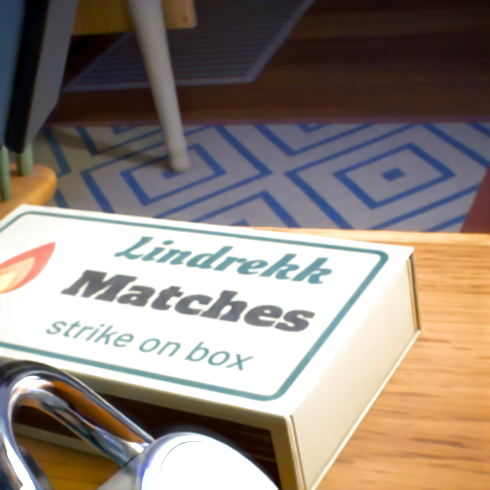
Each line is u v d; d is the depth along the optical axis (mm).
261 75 2983
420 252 294
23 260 283
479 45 2863
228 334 233
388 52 2947
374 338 238
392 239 303
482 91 2595
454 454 222
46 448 252
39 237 293
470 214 2083
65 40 102
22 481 144
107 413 170
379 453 227
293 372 217
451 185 2199
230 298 246
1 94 99
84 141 2804
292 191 2318
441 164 2289
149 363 230
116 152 2698
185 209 2345
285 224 2196
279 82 2909
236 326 236
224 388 217
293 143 2532
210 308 244
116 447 171
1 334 252
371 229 2109
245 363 223
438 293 275
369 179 2296
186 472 169
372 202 2204
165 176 2515
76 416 168
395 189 2233
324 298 238
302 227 2171
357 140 2478
